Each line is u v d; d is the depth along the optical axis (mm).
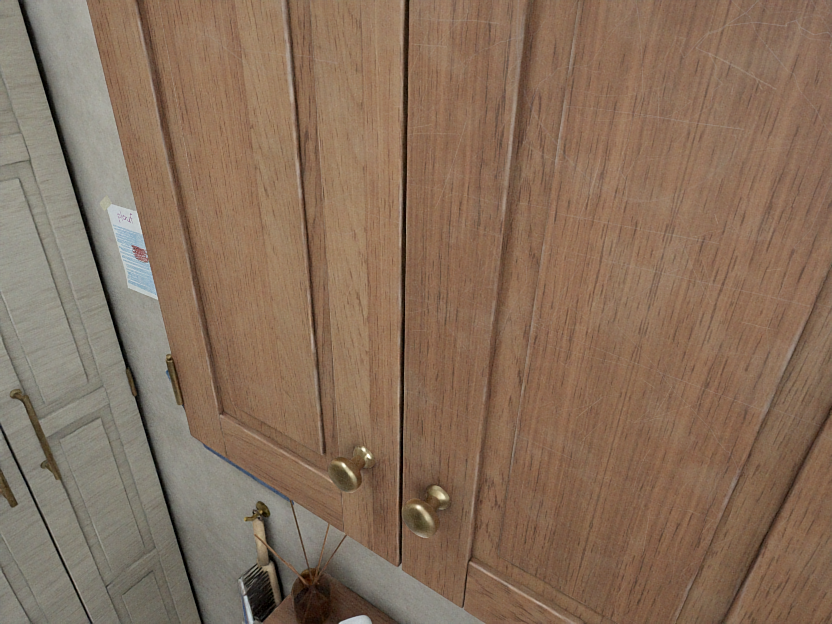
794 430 271
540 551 402
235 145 407
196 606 1521
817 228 228
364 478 487
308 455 538
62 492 1059
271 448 559
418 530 414
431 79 295
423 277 354
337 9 310
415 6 283
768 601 310
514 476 385
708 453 296
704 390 283
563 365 325
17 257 875
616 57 244
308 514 940
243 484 1035
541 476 371
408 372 399
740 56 219
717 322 266
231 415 594
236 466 966
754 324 257
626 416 315
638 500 335
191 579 1448
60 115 861
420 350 383
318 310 439
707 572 333
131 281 948
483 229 315
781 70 214
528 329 334
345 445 482
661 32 231
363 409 447
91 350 1027
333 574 979
